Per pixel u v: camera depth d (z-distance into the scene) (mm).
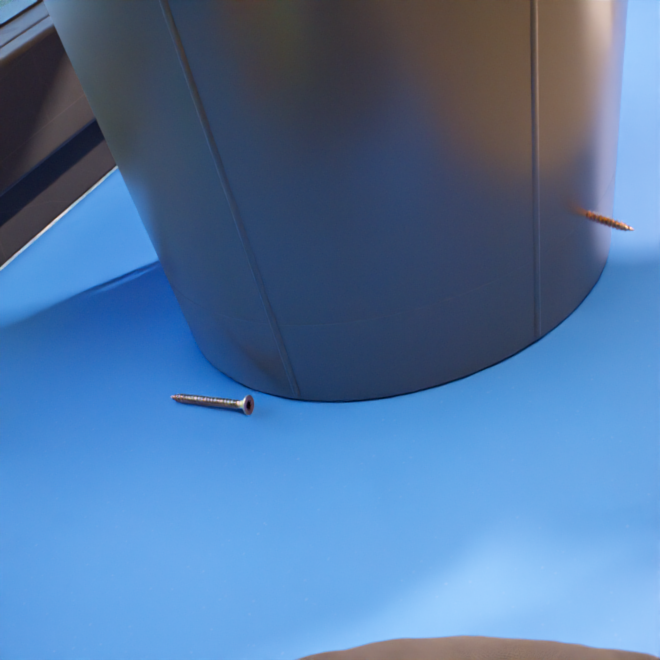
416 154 466
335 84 447
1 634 466
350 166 466
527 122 480
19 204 750
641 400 490
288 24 434
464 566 436
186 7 440
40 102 731
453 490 472
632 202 623
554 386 511
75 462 550
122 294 674
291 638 427
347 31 435
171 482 520
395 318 507
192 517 497
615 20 508
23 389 614
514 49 460
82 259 724
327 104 452
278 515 485
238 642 432
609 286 564
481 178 481
